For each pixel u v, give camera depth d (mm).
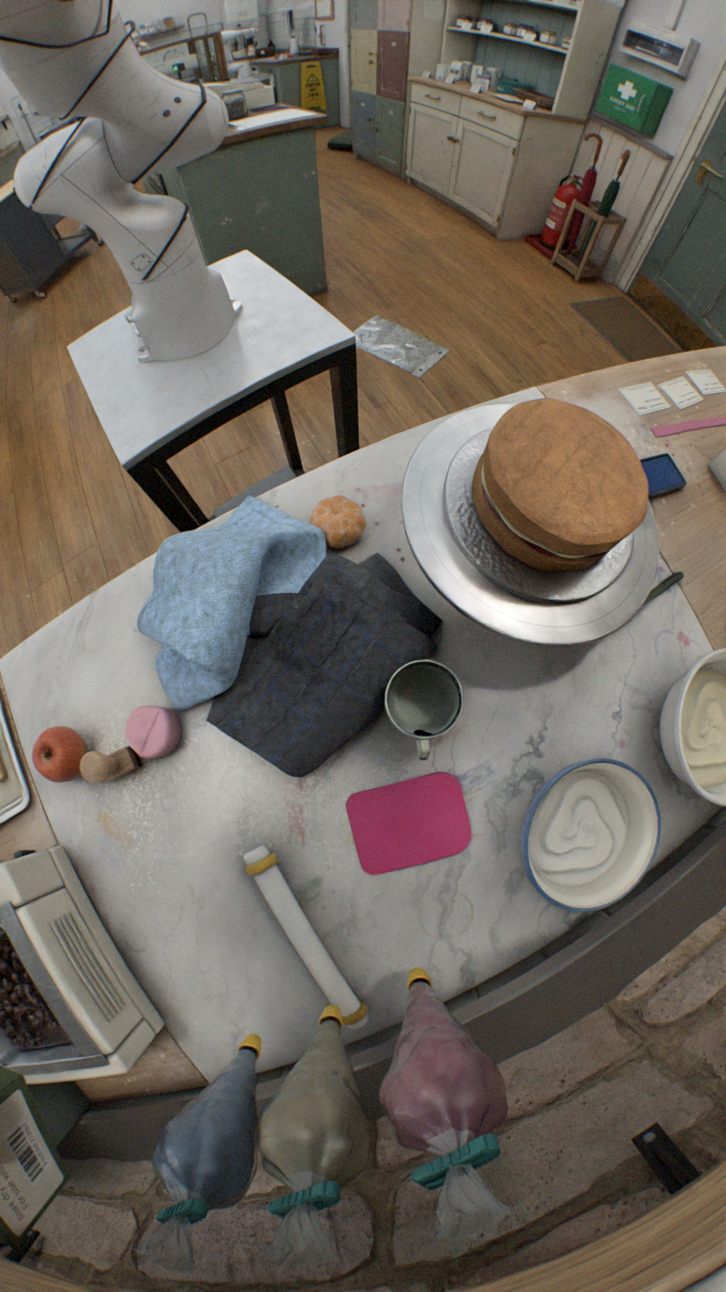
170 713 424
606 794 401
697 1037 239
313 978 402
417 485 398
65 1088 331
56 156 161
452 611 467
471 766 442
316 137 2148
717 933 341
